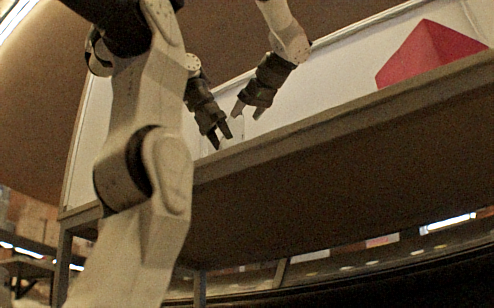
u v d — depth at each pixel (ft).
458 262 4.431
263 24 12.404
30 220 21.556
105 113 5.482
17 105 15.843
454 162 3.121
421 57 2.971
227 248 5.246
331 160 3.070
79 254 23.973
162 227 2.114
